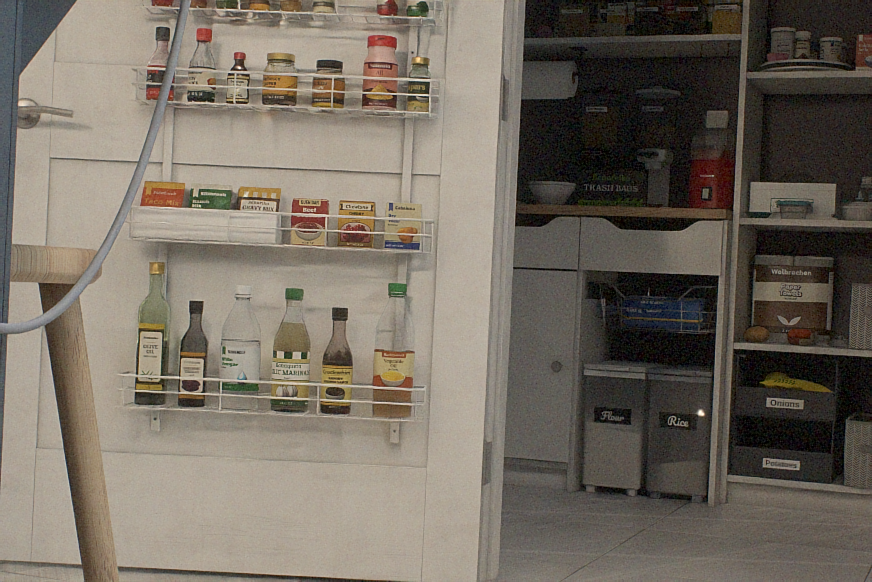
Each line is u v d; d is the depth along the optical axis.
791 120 4.654
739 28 4.484
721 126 4.731
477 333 2.946
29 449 2.974
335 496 2.955
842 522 4.111
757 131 4.605
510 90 3.029
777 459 4.318
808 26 4.638
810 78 4.307
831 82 4.365
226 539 2.962
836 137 4.600
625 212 4.371
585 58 4.915
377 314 2.961
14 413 2.975
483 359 2.945
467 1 2.945
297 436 2.966
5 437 2.975
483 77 2.944
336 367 2.864
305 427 2.966
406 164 2.940
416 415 2.959
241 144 2.959
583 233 4.432
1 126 0.857
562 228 4.458
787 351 4.304
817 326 4.477
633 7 4.771
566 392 4.445
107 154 2.968
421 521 2.950
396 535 2.952
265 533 2.960
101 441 2.979
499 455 3.044
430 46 2.956
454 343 2.947
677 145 4.792
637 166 4.842
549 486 4.519
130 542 2.968
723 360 4.329
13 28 0.863
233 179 2.969
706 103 4.758
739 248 4.389
